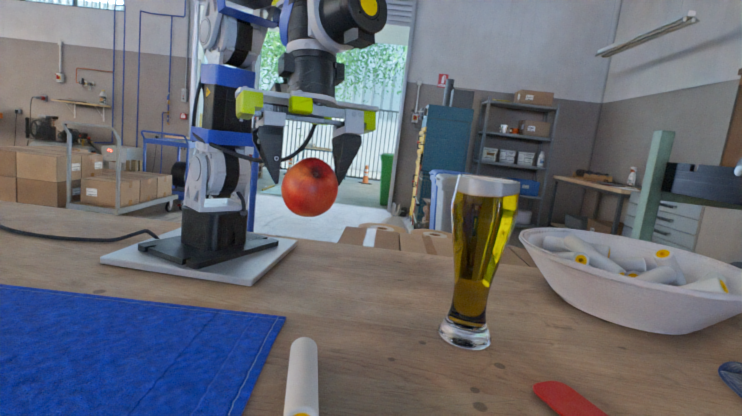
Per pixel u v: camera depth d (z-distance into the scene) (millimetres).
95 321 399
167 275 545
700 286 496
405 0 5845
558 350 460
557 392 363
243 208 639
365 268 670
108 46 6238
